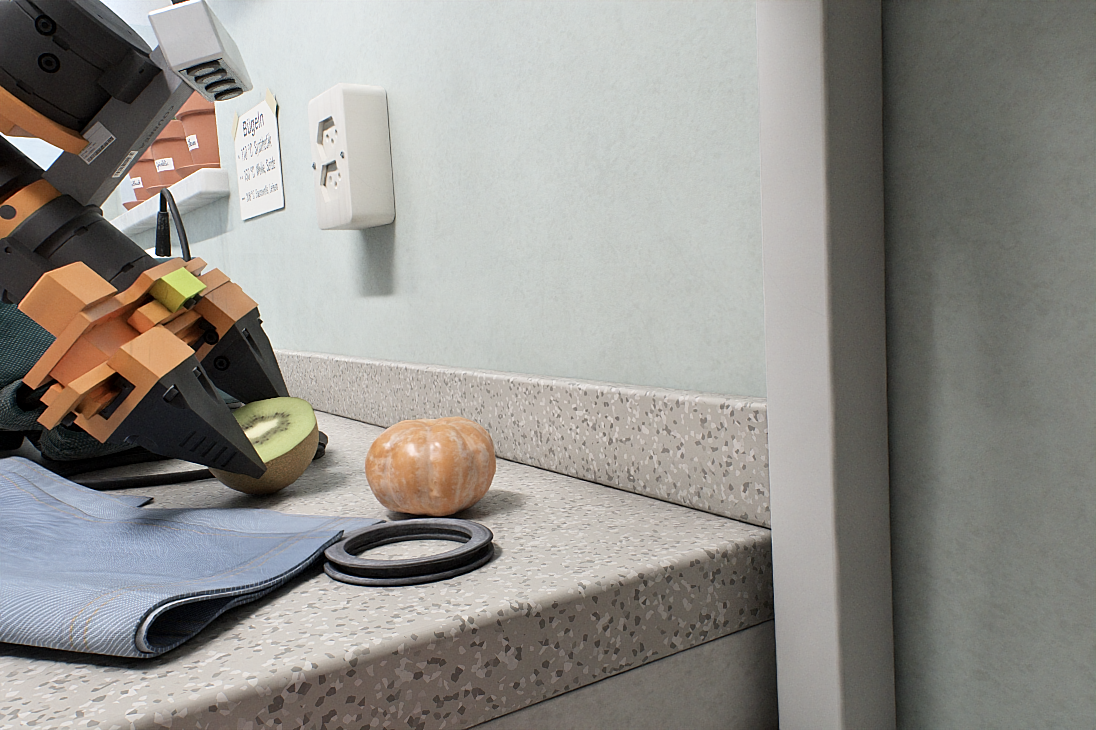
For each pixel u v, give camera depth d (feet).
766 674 1.153
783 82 0.994
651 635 1.034
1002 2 0.901
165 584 0.938
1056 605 0.914
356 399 2.318
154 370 1.251
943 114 0.962
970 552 0.985
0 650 0.897
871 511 1.025
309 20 2.490
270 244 2.997
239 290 1.682
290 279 2.859
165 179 4.346
